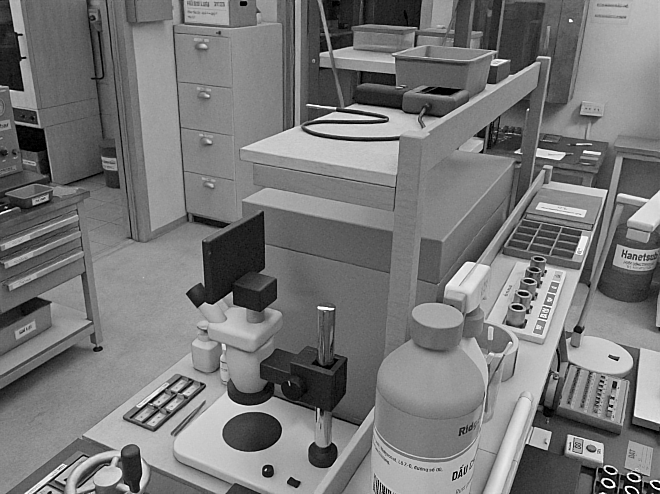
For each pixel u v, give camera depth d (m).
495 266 1.111
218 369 1.527
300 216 1.222
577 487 1.179
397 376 0.489
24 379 2.759
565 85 3.455
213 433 1.273
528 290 0.978
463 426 0.483
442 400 0.472
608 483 1.155
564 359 1.504
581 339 1.578
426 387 0.476
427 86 1.164
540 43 3.438
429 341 0.476
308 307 1.292
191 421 1.350
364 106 1.161
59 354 2.941
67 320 2.892
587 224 1.278
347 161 0.827
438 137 0.869
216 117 4.047
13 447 2.373
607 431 1.326
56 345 2.728
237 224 1.113
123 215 4.135
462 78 1.189
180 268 3.804
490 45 1.948
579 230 1.238
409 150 0.762
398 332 0.861
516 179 3.956
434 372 0.478
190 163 4.276
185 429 1.283
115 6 3.577
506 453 0.655
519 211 1.298
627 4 3.364
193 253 4.007
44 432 2.453
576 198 1.412
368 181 0.802
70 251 2.694
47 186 2.573
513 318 0.902
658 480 1.201
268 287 1.127
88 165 5.311
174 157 4.232
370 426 0.665
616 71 3.499
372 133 0.972
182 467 1.226
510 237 1.196
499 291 1.024
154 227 4.194
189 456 1.213
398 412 0.484
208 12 3.878
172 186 4.274
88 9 4.932
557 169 3.258
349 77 6.138
